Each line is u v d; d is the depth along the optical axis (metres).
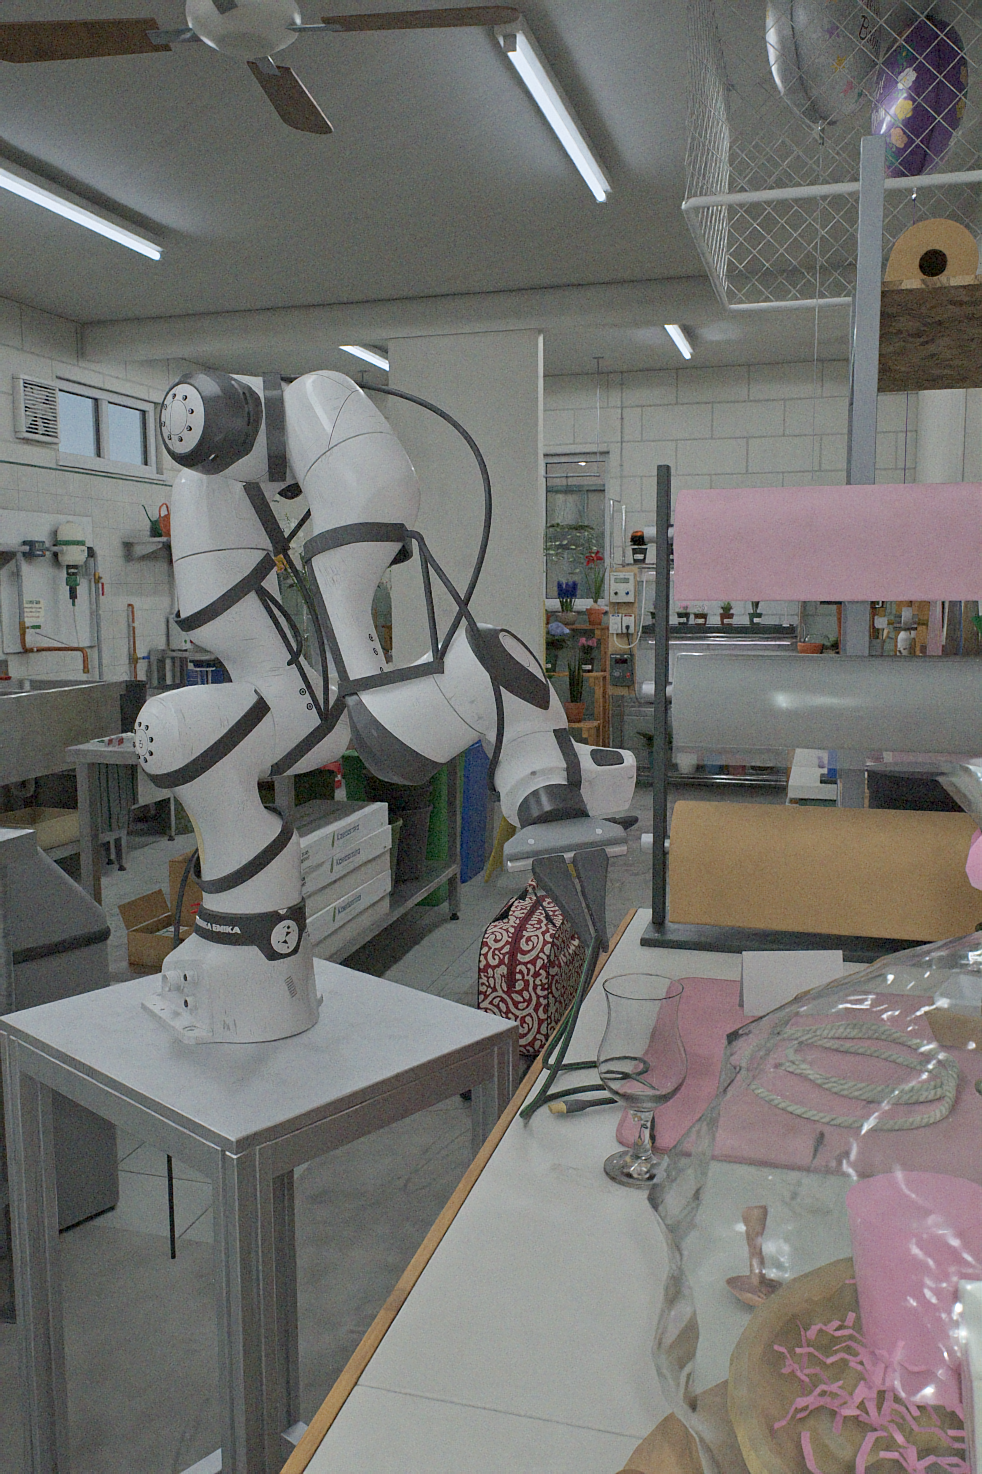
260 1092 1.179
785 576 1.423
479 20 2.408
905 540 1.381
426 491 5.872
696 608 7.459
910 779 1.664
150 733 1.237
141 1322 2.191
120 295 5.679
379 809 3.972
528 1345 0.720
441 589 5.911
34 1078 1.395
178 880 3.807
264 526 1.310
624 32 3.001
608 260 5.117
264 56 2.496
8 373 5.734
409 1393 0.679
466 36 3.017
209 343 6.074
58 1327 1.435
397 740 1.112
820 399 7.484
